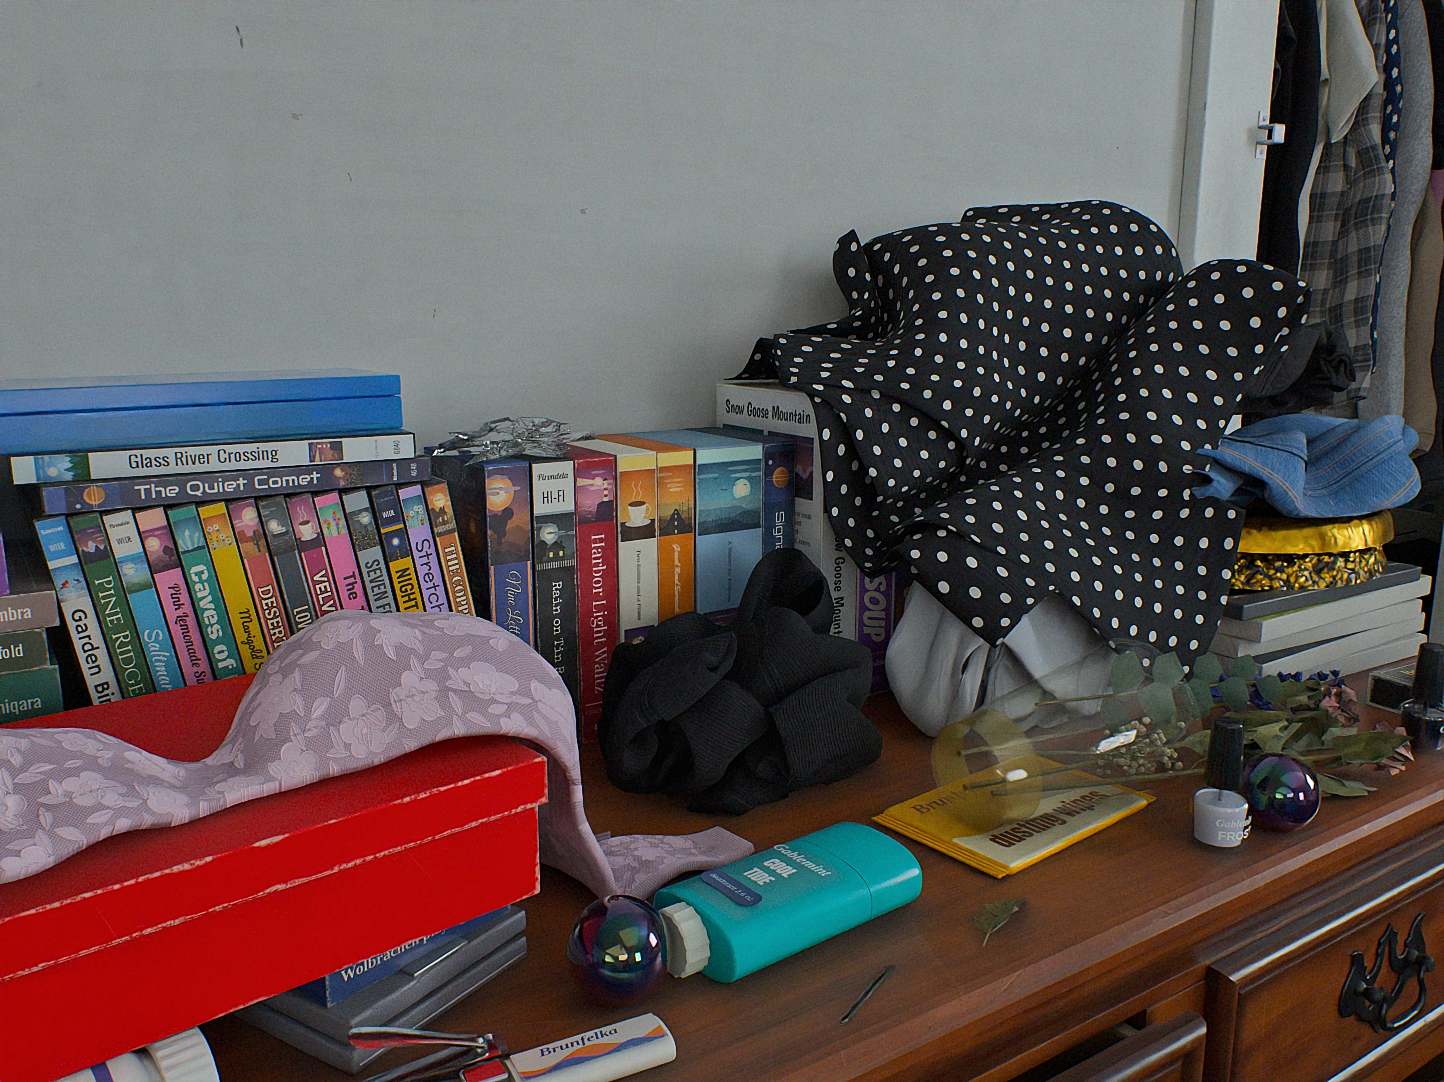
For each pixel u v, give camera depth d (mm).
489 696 482
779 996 491
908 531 795
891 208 999
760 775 668
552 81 811
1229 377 847
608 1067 432
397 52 750
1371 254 1642
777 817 661
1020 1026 511
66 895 363
